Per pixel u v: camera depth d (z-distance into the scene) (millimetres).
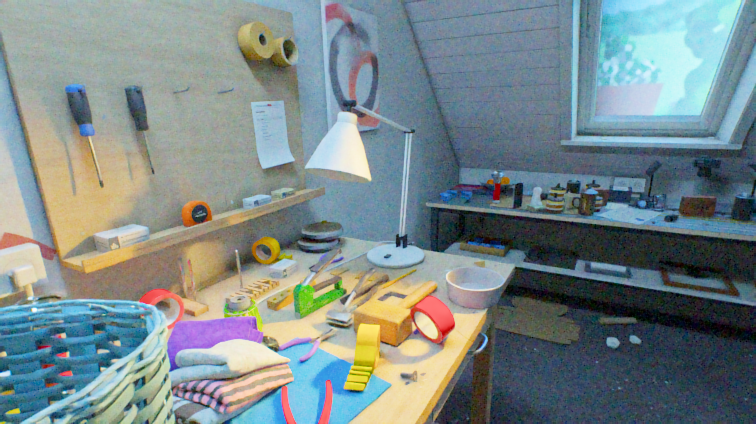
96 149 914
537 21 1952
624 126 2651
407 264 1292
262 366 723
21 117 799
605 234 2809
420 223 2657
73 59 855
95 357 475
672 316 2720
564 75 2143
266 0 1322
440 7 2060
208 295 1141
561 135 2517
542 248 2805
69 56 848
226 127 1210
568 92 2227
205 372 668
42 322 459
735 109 2118
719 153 2253
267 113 1342
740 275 2317
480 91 2448
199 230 1069
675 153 2356
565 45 1996
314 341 909
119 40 927
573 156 2657
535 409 1936
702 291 2139
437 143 2742
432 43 2265
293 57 1363
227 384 666
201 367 676
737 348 2362
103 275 989
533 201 2284
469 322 971
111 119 933
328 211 1759
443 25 2144
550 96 2306
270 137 1367
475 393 1394
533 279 3139
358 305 1038
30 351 463
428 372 796
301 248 1495
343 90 1711
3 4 749
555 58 2090
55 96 835
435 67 2405
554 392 2044
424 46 2301
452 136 2893
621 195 2444
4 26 754
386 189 2193
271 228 1470
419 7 2100
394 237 2349
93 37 882
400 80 2180
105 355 479
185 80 1079
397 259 1313
